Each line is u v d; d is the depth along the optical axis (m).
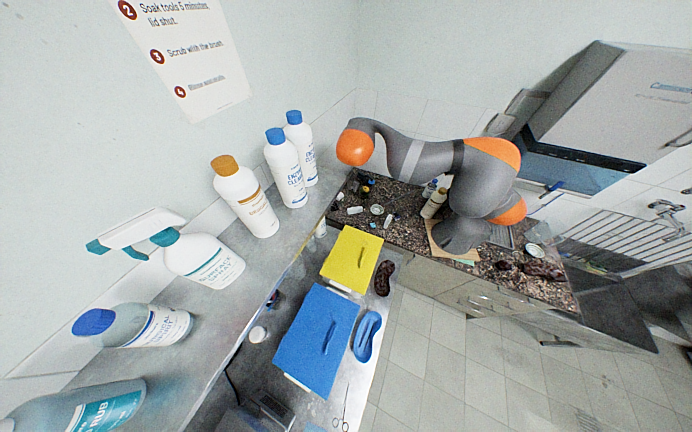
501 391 1.259
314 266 0.956
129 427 0.277
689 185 0.740
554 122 0.654
